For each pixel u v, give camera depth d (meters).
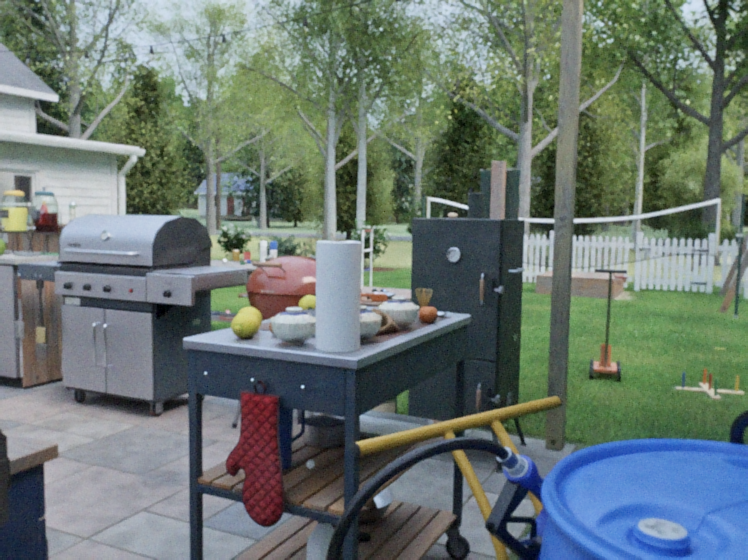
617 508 0.846
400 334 2.075
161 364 4.259
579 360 6.165
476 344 3.476
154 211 35.278
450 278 3.509
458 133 32.007
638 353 6.553
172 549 2.621
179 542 2.677
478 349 3.473
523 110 16.483
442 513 2.583
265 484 1.832
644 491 0.884
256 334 2.043
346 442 1.766
